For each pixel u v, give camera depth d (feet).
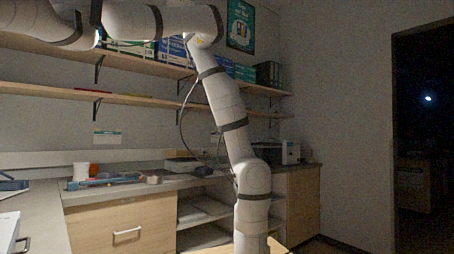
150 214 4.275
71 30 1.114
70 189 3.777
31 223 2.446
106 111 5.575
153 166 6.307
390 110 6.814
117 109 5.739
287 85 9.804
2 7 0.820
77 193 3.663
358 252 7.307
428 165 10.770
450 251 7.794
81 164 4.362
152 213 4.301
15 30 0.944
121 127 5.790
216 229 6.488
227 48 8.179
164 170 6.079
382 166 6.911
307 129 8.956
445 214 11.580
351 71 7.747
